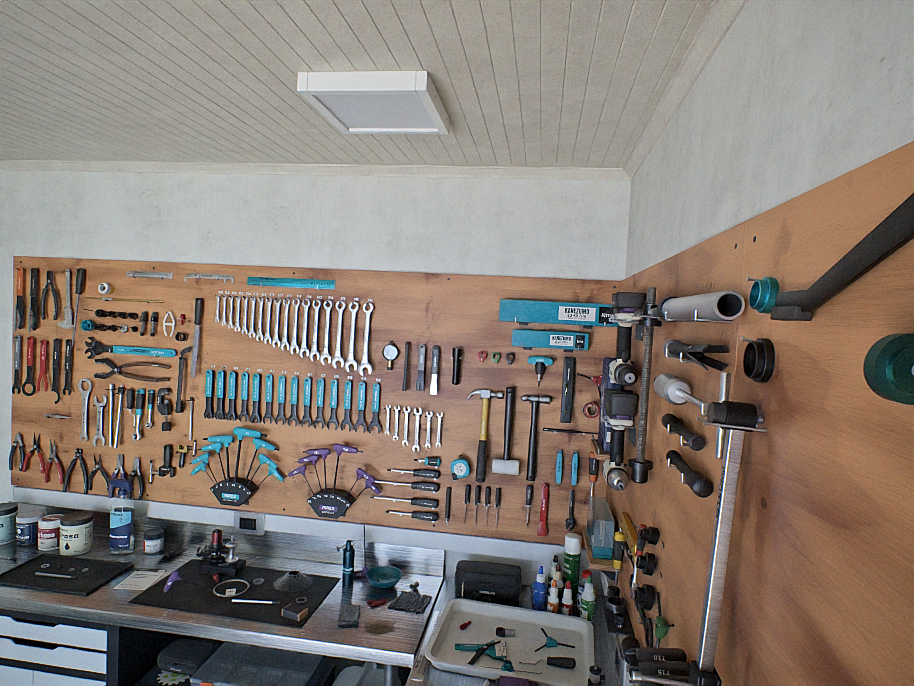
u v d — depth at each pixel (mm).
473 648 1622
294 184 2127
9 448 2356
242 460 2185
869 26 510
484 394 2007
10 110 1643
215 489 2141
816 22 616
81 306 2259
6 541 2164
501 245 2023
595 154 1779
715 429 822
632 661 1183
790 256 605
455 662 1517
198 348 2192
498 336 2020
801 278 576
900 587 396
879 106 487
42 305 2254
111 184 2237
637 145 1647
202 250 2192
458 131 1624
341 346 2108
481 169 1998
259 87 1371
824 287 496
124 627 1801
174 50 1191
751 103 804
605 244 1970
